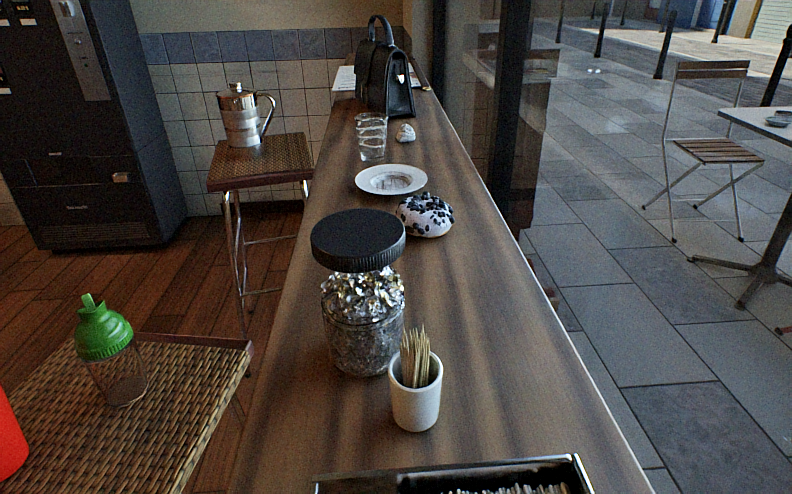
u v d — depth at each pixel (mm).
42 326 1983
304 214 635
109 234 2404
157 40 2367
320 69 2494
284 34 2396
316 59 2468
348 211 370
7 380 1717
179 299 2132
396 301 353
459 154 833
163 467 557
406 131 888
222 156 1529
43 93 2042
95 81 2029
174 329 1949
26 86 2023
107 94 2060
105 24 2017
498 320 434
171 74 2453
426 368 316
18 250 2552
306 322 437
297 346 408
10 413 543
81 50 1964
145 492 530
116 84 2082
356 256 311
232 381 676
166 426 609
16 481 546
